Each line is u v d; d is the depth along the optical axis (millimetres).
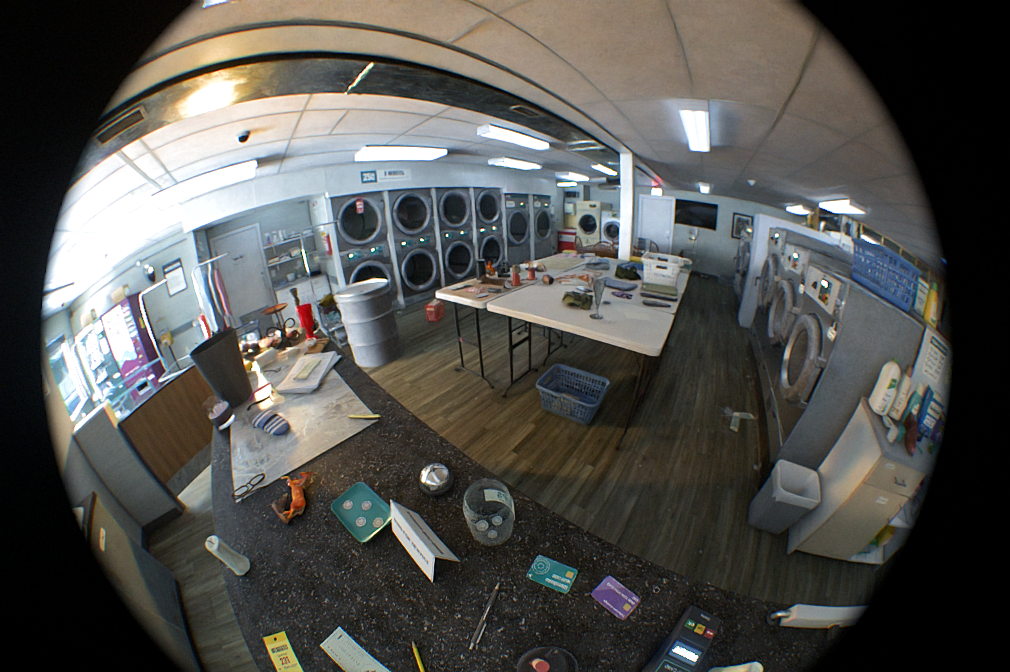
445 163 4203
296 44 387
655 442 1679
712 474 1320
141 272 1759
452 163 4308
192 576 480
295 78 589
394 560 406
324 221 3321
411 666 211
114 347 1183
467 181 4694
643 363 1449
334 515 484
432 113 1871
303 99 1000
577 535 447
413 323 3966
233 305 3176
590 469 1569
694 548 933
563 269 2830
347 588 332
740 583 630
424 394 2401
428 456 665
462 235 5190
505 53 826
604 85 1094
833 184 947
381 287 2659
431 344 3301
